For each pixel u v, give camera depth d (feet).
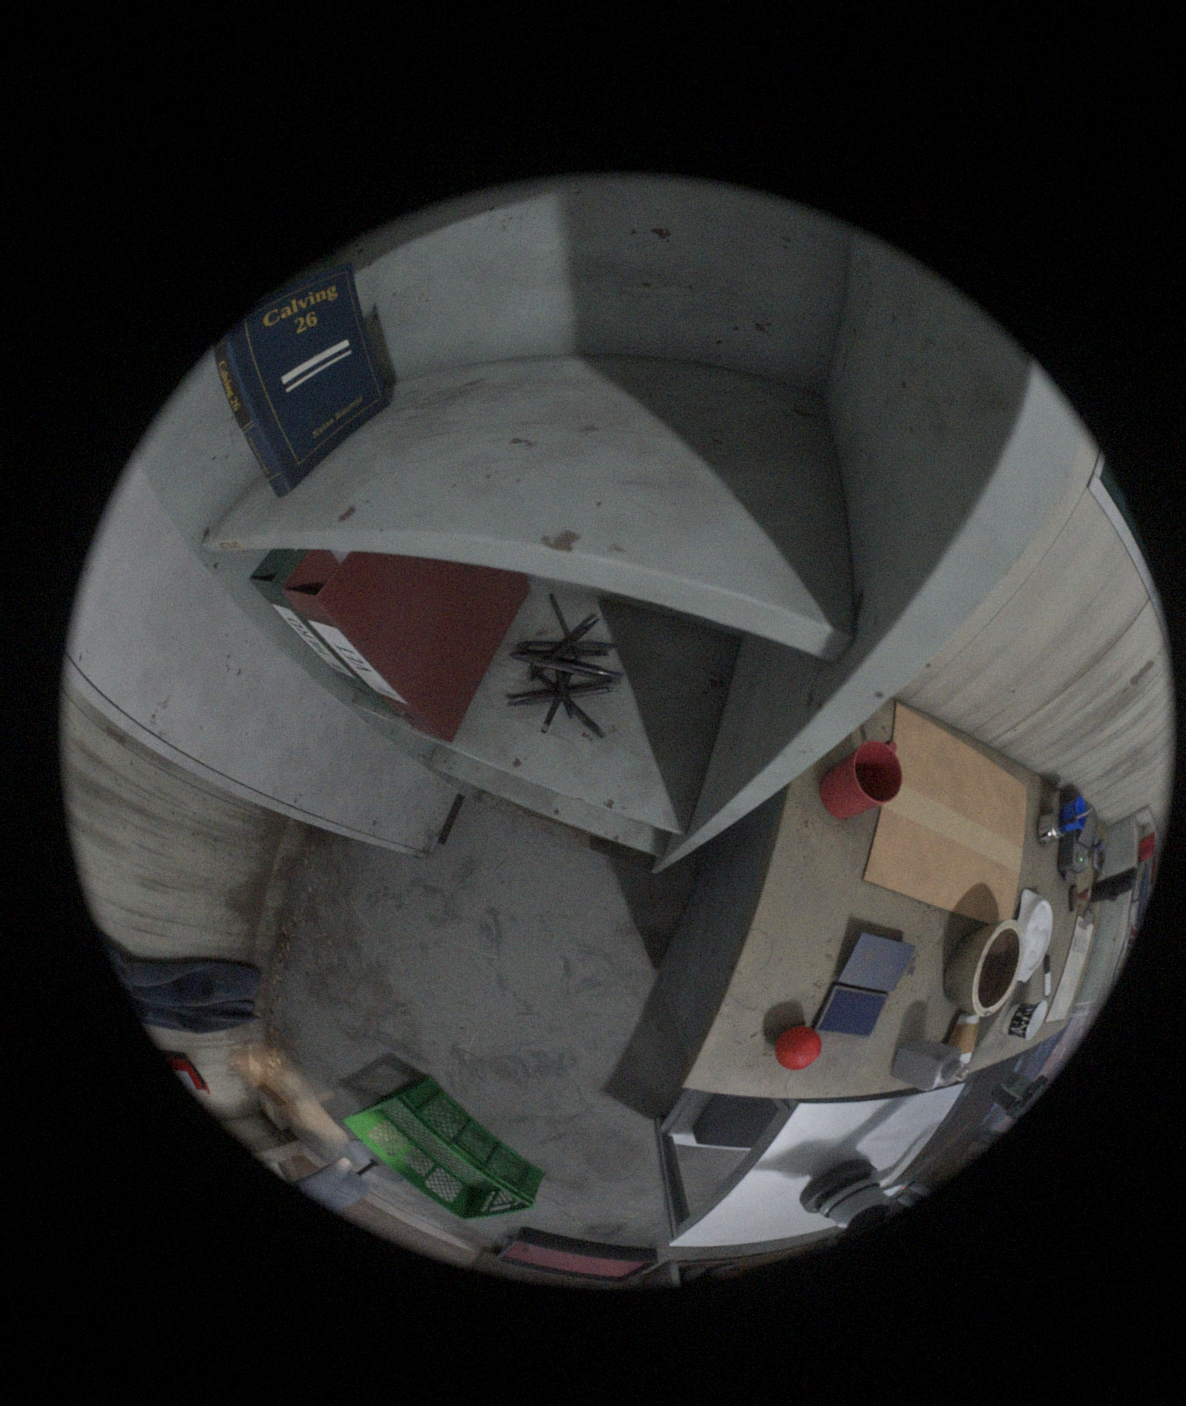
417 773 3.108
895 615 0.267
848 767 1.395
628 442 0.513
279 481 0.547
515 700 1.816
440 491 0.479
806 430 0.570
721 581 0.384
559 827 3.794
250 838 2.968
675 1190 1.311
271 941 3.230
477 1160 1.917
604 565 0.406
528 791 2.723
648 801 1.622
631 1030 3.183
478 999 3.303
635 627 1.960
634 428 0.537
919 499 0.223
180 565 0.670
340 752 2.132
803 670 0.551
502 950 3.536
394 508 0.474
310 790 1.911
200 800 2.191
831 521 0.435
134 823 1.208
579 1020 3.236
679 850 1.757
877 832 1.536
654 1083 2.900
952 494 0.167
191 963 1.584
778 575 0.389
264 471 0.500
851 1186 0.575
